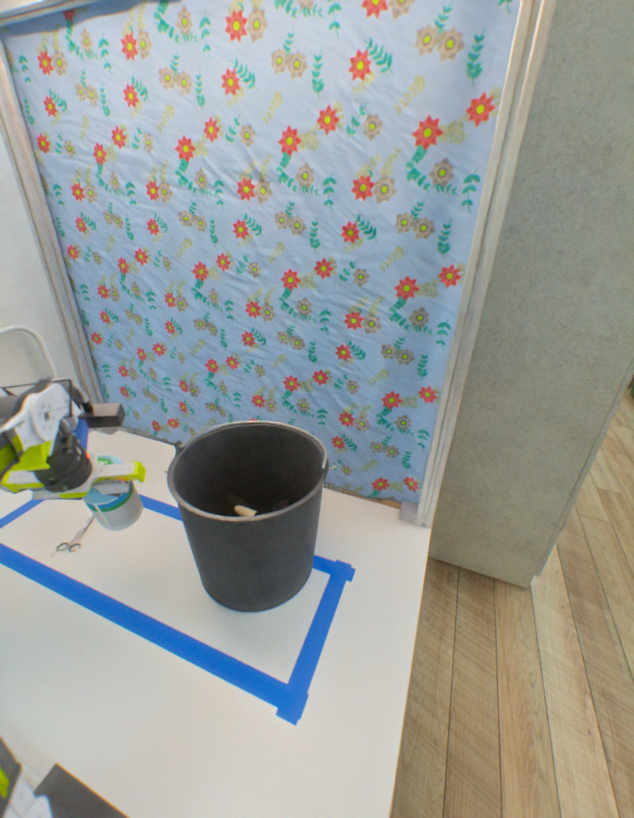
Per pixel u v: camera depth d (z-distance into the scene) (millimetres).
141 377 1136
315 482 759
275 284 818
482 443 1352
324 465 650
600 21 820
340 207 702
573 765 1048
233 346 938
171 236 865
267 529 578
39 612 688
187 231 854
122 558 798
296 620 680
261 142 708
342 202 697
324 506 949
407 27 558
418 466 881
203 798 471
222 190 773
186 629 663
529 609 1466
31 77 837
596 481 2190
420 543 845
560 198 974
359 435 913
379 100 611
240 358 948
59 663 610
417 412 834
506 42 525
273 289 826
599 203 948
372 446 903
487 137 577
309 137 666
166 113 750
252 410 1014
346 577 762
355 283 756
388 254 704
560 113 906
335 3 574
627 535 1818
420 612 1449
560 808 972
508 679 1242
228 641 645
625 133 877
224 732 532
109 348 1142
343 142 653
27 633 653
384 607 705
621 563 1668
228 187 766
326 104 634
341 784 484
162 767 497
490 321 1167
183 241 865
